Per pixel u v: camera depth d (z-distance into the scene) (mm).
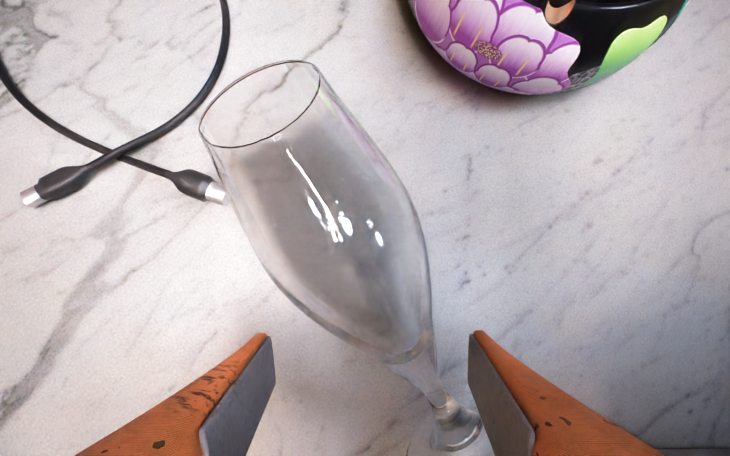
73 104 202
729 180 227
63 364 182
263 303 194
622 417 200
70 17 209
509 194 214
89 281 189
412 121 216
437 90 221
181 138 204
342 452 186
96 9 211
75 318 186
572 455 53
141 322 188
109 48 208
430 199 210
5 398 178
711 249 219
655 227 219
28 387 179
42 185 183
